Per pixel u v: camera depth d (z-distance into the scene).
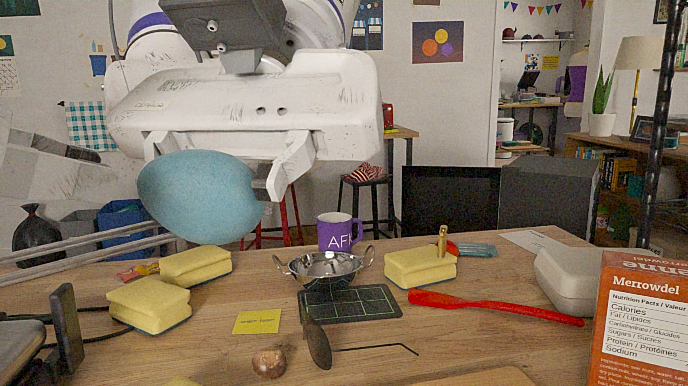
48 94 3.324
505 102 5.948
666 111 0.959
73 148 0.262
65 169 0.207
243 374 0.658
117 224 3.234
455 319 0.790
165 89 0.351
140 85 0.357
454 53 3.742
